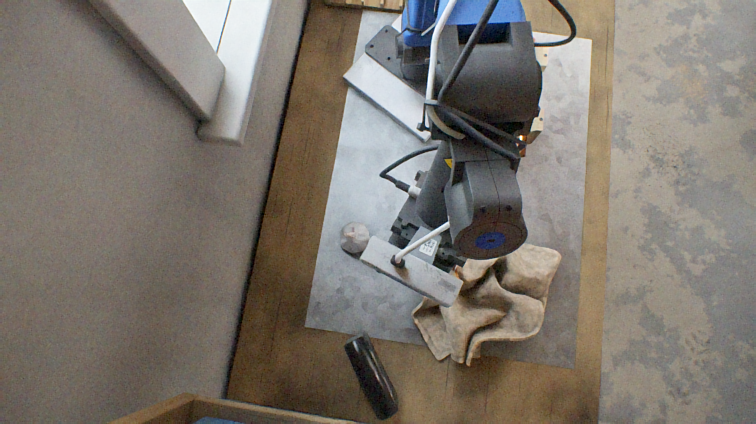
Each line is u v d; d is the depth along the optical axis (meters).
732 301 1.599
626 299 1.605
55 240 0.319
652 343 1.570
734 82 1.792
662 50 1.826
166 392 0.530
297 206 0.787
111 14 0.326
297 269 0.763
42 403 0.327
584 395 0.713
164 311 0.498
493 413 0.709
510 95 0.322
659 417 1.515
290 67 0.849
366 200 0.787
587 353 0.728
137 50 0.373
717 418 1.511
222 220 0.628
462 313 0.711
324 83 0.839
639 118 1.760
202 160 0.538
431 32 0.626
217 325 0.667
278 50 0.762
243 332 0.741
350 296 0.751
